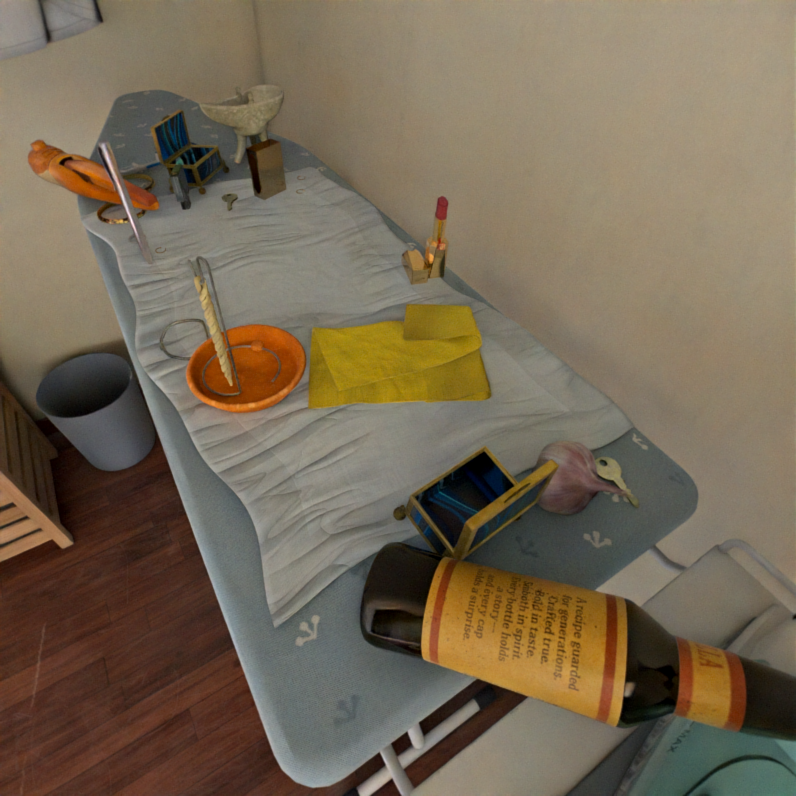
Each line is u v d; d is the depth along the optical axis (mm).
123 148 815
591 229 522
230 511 371
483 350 495
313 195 711
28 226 1108
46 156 672
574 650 234
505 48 531
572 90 481
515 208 607
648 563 632
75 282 1243
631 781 270
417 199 786
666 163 429
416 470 398
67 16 808
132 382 1288
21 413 1278
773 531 467
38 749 966
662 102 413
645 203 459
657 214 453
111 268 581
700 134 397
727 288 423
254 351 478
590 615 242
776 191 366
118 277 569
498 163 603
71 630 1115
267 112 743
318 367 472
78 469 1404
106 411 1222
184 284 559
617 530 367
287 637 312
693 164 410
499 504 281
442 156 692
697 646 237
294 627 316
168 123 676
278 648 308
